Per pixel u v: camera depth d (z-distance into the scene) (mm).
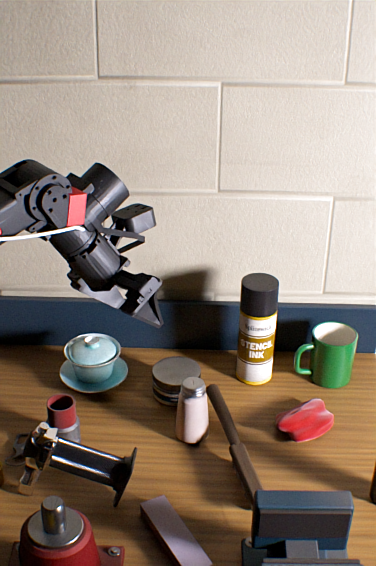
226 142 1397
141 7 1281
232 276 1532
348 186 1431
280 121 1374
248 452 1342
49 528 1019
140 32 1303
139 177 1435
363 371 1533
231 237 1490
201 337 1580
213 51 1315
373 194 1437
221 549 1164
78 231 1026
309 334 1569
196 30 1298
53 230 985
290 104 1357
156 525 1176
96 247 1048
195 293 1555
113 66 1333
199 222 1477
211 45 1310
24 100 1367
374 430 1389
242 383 1501
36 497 1249
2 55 1328
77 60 1330
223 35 1301
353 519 1214
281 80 1337
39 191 964
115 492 1261
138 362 1553
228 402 1453
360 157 1402
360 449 1348
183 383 1322
